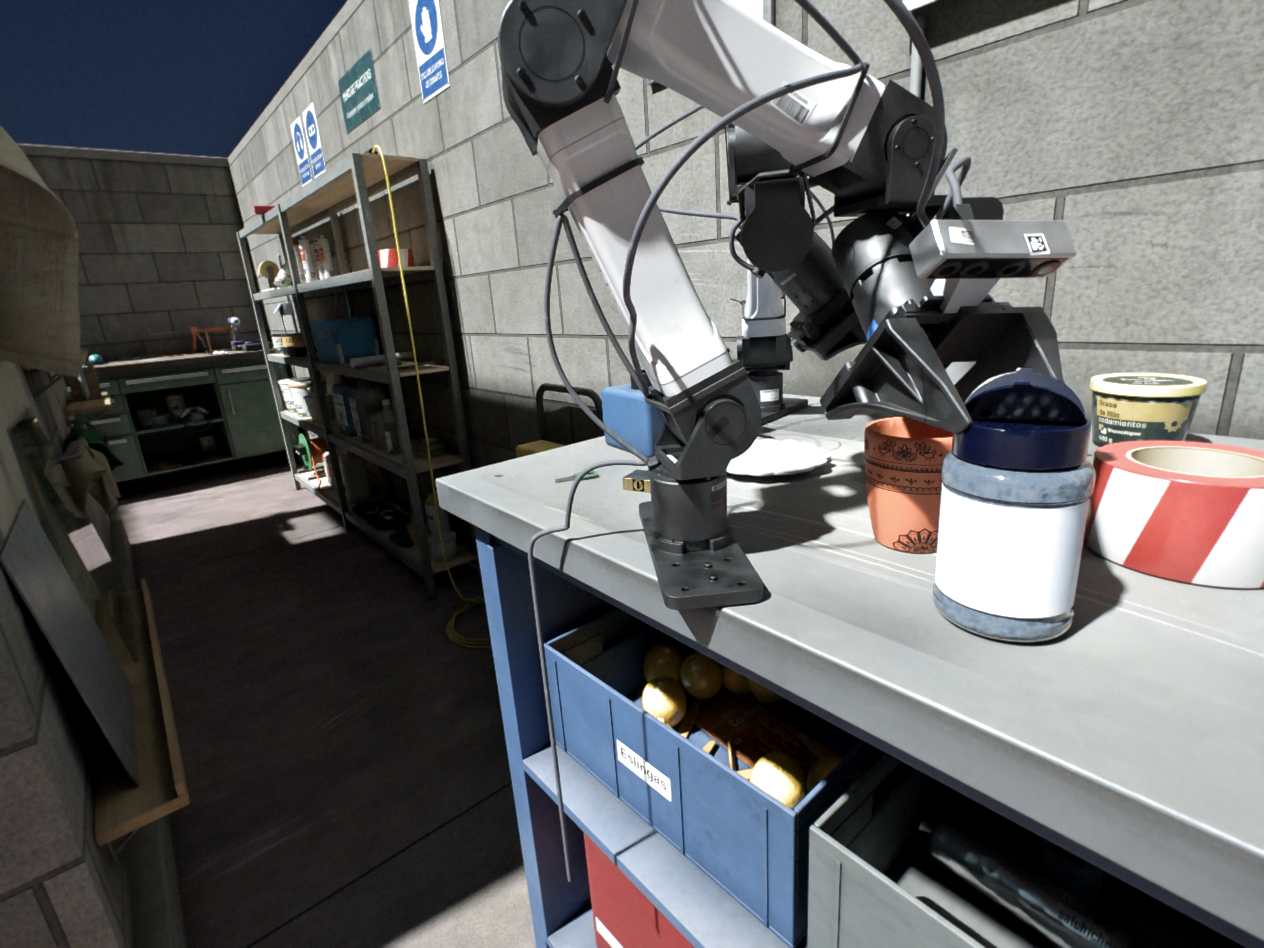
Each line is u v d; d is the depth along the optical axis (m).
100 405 2.566
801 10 1.016
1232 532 0.389
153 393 4.456
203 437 4.585
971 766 0.306
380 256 2.212
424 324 2.485
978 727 0.298
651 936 0.783
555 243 0.458
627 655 0.937
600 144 0.396
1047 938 0.557
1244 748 0.272
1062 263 0.365
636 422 0.801
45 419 1.838
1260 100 0.659
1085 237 0.800
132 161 4.197
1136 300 0.776
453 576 2.583
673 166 0.338
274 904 1.200
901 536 0.478
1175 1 0.690
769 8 1.045
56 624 0.995
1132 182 0.753
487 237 1.952
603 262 0.426
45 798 0.817
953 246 0.344
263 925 1.160
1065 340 0.843
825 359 0.553
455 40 1.831
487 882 1.215
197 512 3.688
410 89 2.117
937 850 0.632
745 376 0.449
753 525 0.559
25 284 1.031
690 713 0.892
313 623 2.274
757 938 0.602
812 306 0.576
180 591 2.624
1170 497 0.403
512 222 1.822
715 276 1.284
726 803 0.604
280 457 4.959
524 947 1.088
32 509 1.237
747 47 0.400
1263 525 0.383
